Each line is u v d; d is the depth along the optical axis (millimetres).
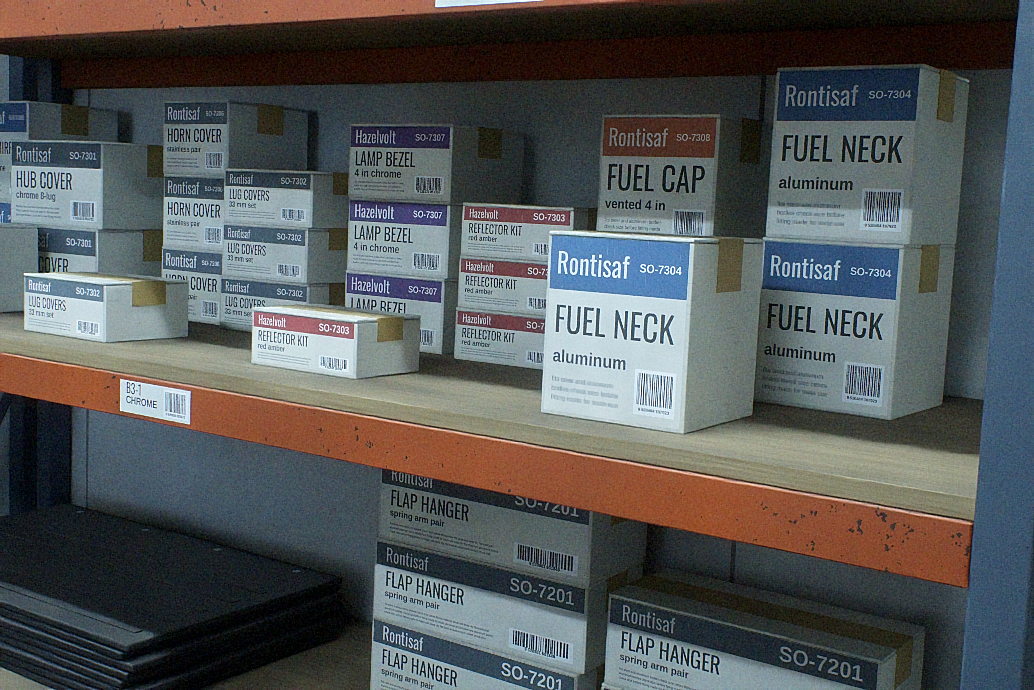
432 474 1116
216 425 1272
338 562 1883
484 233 1437
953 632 1369
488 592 1462
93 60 2089
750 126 1337
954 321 1347
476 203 1441
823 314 1194
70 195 1782
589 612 1396
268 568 1782
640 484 996
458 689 1496
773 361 1228
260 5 1199
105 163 1746
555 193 1623
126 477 2152
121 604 1599
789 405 1222
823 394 1199
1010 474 836
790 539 927
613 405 1075
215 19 1234
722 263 1069
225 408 1263
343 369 1277
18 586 1659
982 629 853
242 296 1654
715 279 1062
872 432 1094
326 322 1286
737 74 1449
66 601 1608
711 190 1290
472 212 1444
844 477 905
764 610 1332
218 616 1576
